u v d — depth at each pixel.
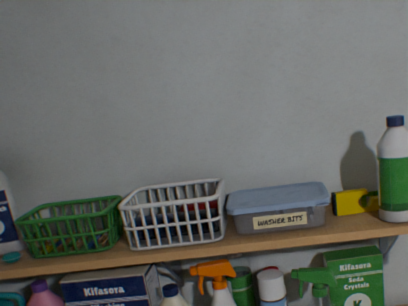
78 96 1.069
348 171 1.127
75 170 1.122
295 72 1.056
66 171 1.122
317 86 1.066
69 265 0.960
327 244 1.185
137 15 1.017
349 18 1.022
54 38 1.031
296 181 1.134
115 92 1.067
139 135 1.097
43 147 1.104
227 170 1.124
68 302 1.058
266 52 1.043
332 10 1.017
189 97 1.071
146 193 1.141
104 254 0.986
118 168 1.121
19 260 1.013
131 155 1.112
